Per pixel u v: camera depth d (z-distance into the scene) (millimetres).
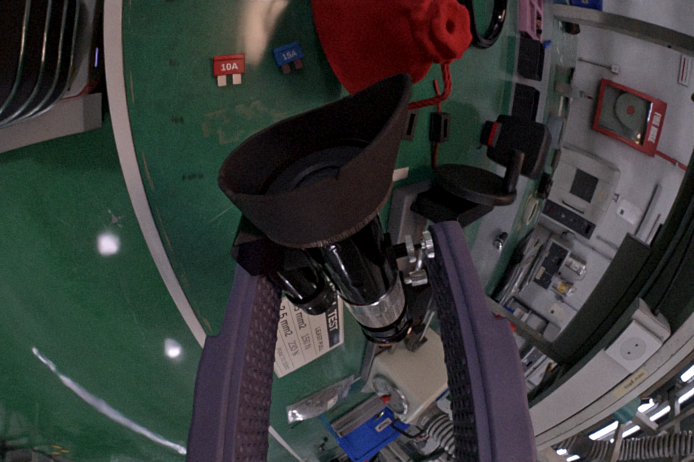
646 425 237
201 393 57
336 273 78
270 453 2881
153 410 1176
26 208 432
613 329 244
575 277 2375
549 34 364
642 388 162
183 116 123
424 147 262
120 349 891
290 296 101
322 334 314
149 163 123
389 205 272
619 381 207
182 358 1162
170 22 89
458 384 60
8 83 108
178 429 1415
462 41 84
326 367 376
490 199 201
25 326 496
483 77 271
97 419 887
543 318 2848
